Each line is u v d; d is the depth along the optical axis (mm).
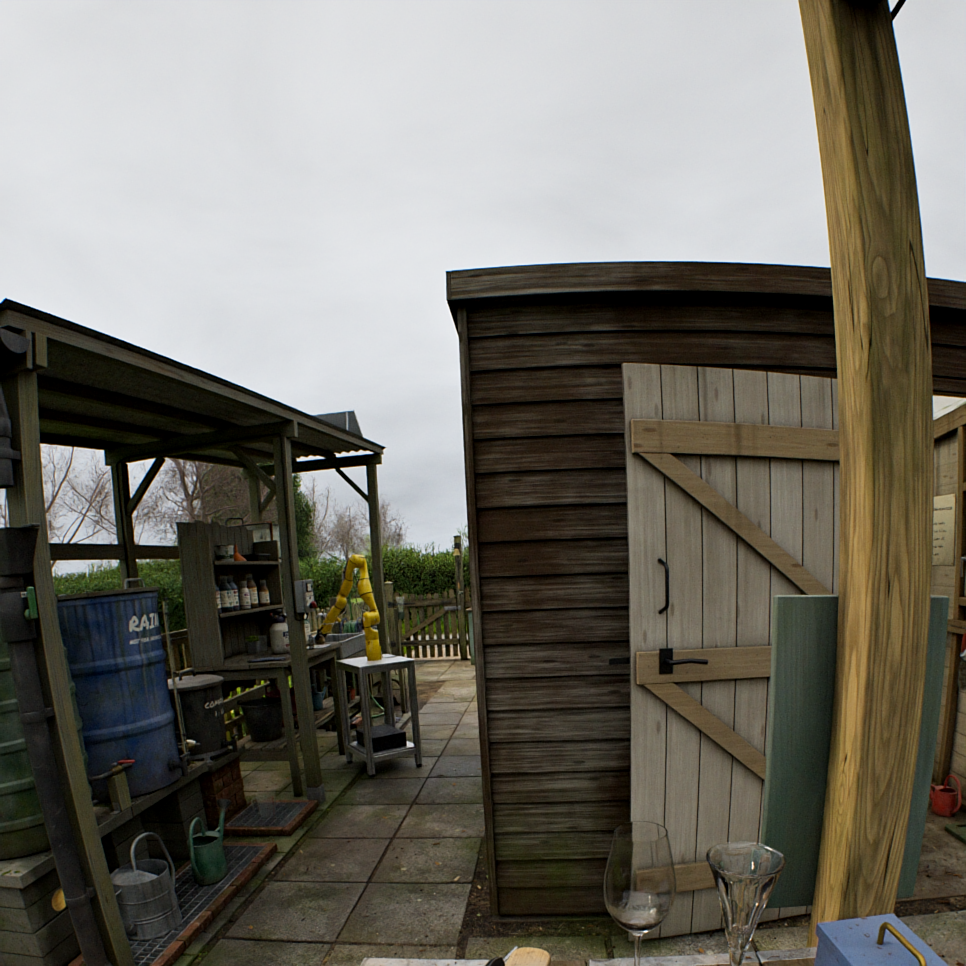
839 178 617
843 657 786
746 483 1847
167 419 2748
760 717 2029
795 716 838
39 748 1545
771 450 1810
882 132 569
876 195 591
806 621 807
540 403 1955
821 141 637
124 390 2292
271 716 3894
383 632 5348
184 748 2854
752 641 1966
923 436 658
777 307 1828
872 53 541
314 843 3155
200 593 3546
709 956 806
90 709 2409
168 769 2712
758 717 2028
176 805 2908
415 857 2967
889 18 525
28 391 1424
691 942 2164
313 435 4117
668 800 2055
